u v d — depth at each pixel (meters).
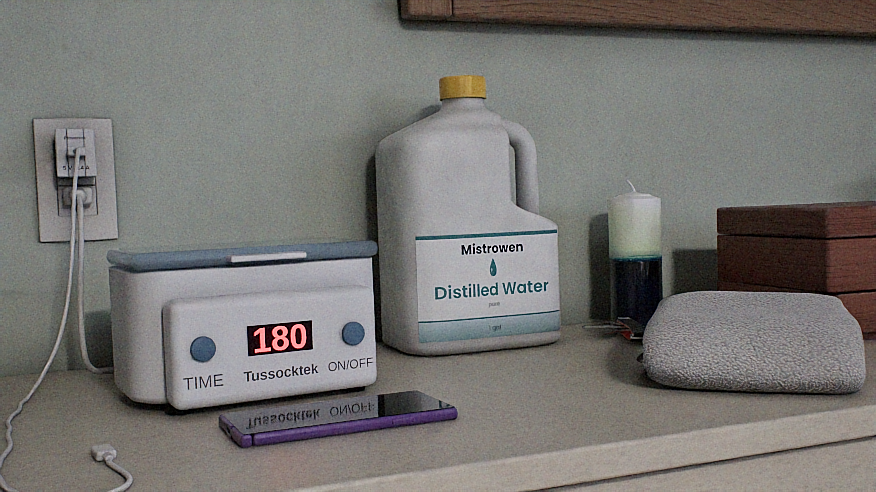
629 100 1.144
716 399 0.699
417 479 0.542
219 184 0.971
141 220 0.945
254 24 0.978
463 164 0.924
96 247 0.931
